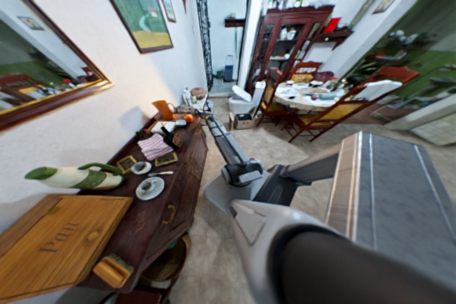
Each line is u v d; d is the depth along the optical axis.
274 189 0.484
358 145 0.221
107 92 0.580
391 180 0.165
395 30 2.818
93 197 0.397
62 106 0.411
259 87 1.845
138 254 0.359
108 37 0.569
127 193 0.503
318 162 0.330
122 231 0.403
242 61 1.973
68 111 0.441
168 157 0.624
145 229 0.405
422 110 1.625
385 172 0.175
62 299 0.456
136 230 0.404
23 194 0.352
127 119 0.706
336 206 0.165
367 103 1.043
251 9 1.378
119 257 0.355
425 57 2.469
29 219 0.317
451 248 0.112
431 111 1.553
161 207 0.457
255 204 0.152
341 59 1.846
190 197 0.901
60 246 0.312
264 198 0.459
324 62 2.158
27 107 0.340
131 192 0.506
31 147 0.362
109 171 0.584
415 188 0.156
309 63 1.677
